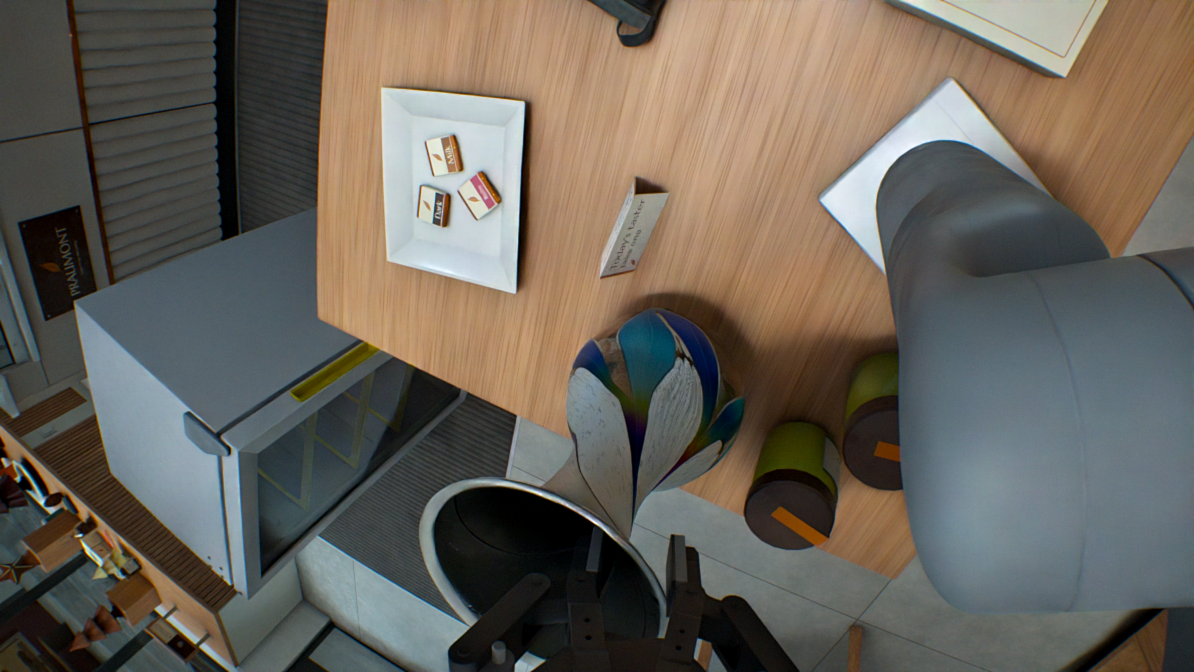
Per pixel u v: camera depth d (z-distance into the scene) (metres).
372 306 0.633
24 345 1.224
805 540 0.442
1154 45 0.294
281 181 1.682
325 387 0.951
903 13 0.345
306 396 0.917
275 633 2.709
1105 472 0.101
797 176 0.420
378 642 2.779
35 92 1.042
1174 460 0.095
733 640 0.235
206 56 1.422
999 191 0.208
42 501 2.671
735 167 0.434
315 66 1.461
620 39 0.412
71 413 2.859
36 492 2.651
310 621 2.826
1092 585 0.109
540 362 0.580
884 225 0.311
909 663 1.592
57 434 2.713
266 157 1.665
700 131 0.431
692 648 0.204
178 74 1.364
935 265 0.158
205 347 0.900
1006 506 0.111
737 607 0.233
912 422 0.134
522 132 0.464
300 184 1.657
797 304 0.461
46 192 1.150
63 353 1.333
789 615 1.675
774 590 1.652
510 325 0.574
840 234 0.426
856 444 0.393
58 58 1.058
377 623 2.679
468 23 0.457
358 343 1.078
